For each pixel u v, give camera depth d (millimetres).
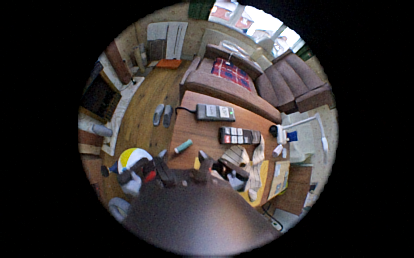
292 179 798
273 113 410
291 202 514
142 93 764
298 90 271
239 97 333
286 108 405
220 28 507
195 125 231
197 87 292
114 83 443
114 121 519
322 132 96
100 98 293
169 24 365
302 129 885
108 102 421
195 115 239
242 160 213
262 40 401
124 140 573
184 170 76
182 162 195
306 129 810
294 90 305
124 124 609
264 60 791
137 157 390
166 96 858
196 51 983
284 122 1116
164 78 912
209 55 577
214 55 571
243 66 633
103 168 209
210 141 232
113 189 308
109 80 318
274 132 301
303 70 180
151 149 671
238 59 560
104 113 408
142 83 789
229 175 81
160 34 492
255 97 377
